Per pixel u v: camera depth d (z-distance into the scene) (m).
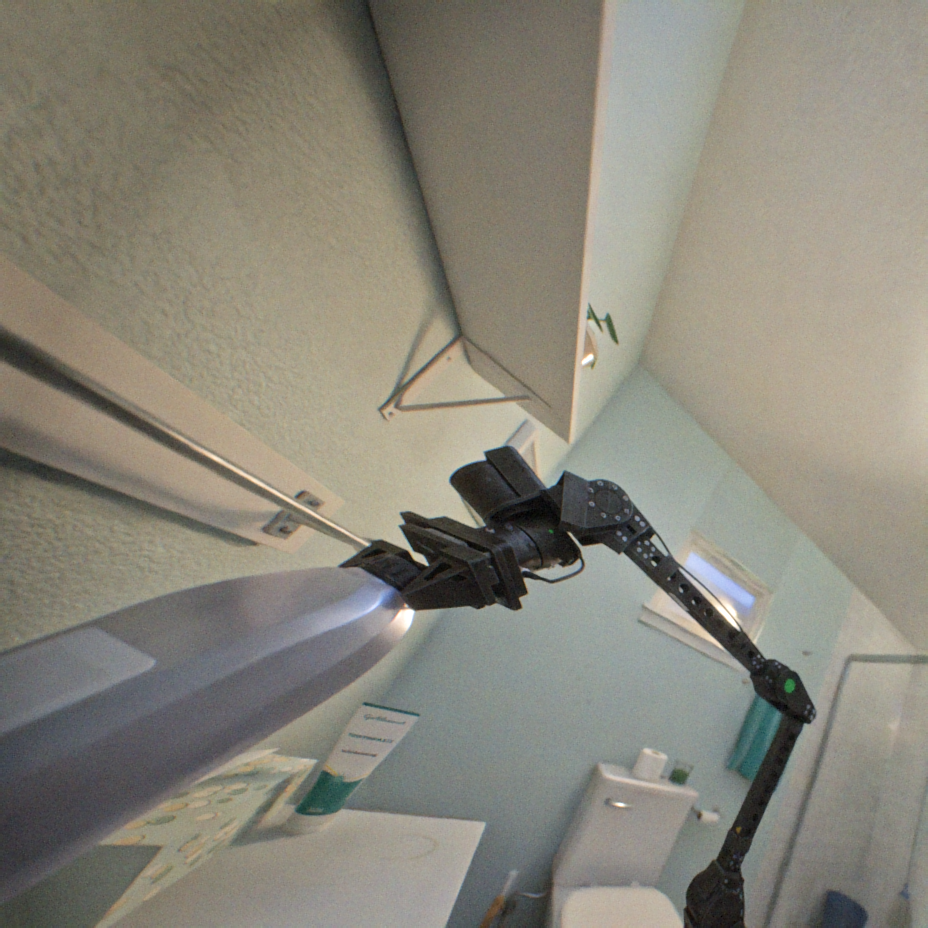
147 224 0.183
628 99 0.456
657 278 0.952
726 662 1.560
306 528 0.354
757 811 0.532
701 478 1.477
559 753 1.128
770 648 1.758
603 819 1.045
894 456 1.263
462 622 0.965
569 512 0.332
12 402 0.165
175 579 0.292
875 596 2.292
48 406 0.174
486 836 1.004
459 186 0.279
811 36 0.580
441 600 0.247
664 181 0.673
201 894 0.267
